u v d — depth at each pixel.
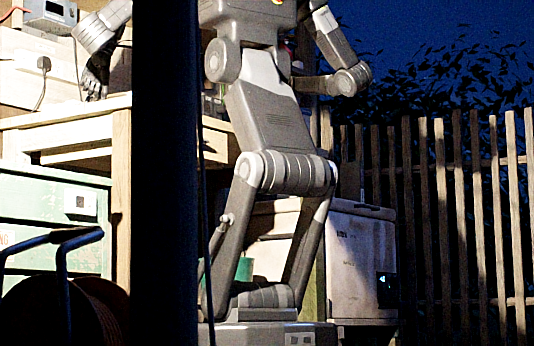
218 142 3.307
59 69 3.429
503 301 4.216
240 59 2.979
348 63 3.232
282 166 2.777
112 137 2.993
